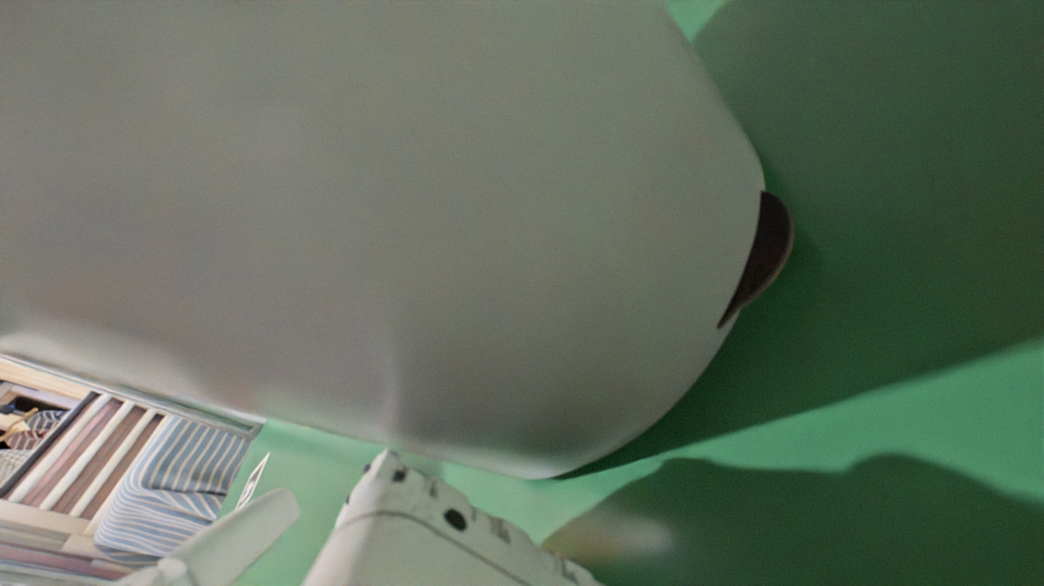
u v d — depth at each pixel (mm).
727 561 118
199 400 127
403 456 316
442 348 109
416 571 68
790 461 118
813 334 131
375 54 77
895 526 96
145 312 89
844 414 114
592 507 162
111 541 1411
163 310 89
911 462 99
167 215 77
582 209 106
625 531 147
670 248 124
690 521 131
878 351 115
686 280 131
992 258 106
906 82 149
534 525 180
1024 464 86
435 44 81
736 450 131
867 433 108
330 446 478
